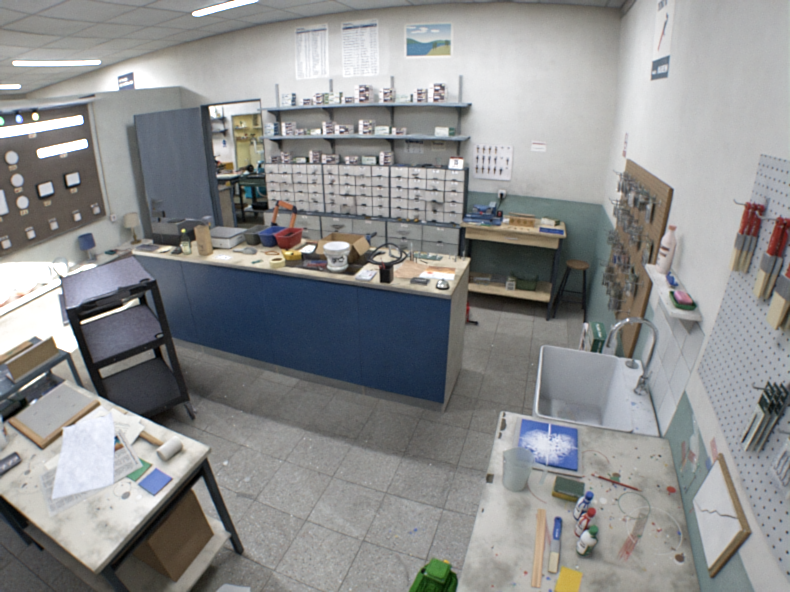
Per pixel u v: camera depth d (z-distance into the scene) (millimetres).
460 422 2764
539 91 3582
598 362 1972
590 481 1214
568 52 3334
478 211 4013
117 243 4473
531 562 982
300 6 3490
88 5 2402
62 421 1609
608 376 1975
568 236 4064
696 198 1390
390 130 4096
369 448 2562
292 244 3186
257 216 7746
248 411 2864
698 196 1369
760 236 870
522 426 1438
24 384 1707
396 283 2570
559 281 4292
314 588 1722
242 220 7529
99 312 2174
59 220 3645
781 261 756
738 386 896
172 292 3318
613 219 3152
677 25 1581
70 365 1974
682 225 1536
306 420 2792
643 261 1972
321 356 3000
